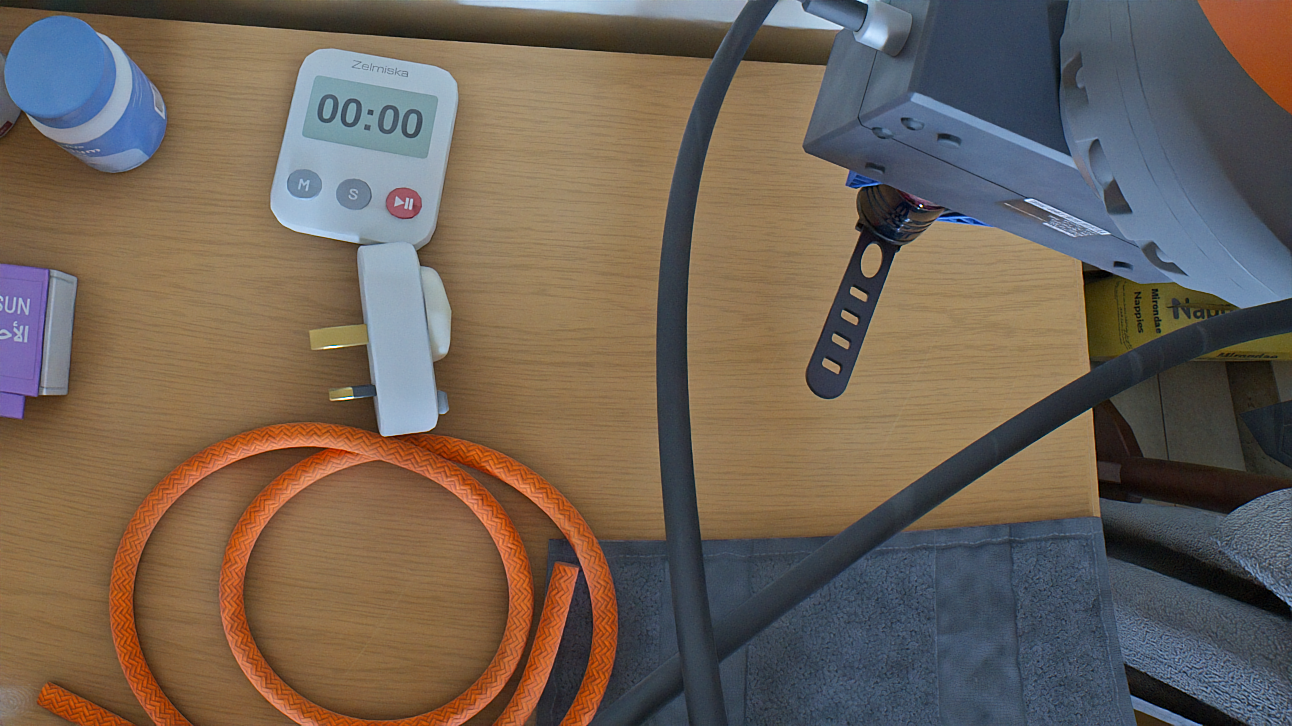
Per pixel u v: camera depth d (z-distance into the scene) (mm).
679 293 128
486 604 335
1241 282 125
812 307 382
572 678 319
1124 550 805
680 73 423
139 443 359
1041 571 329
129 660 314
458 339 378
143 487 351
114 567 330
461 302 384
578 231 396
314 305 383
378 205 383
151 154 402
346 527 347
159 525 345
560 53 427
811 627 324
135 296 383
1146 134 132
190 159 407
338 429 348
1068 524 336
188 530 345
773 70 424
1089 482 346
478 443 361
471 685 322
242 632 321
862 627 323
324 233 381
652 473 356
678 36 458
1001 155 201
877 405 364
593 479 355
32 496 347
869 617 325
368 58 408
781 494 351
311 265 390
